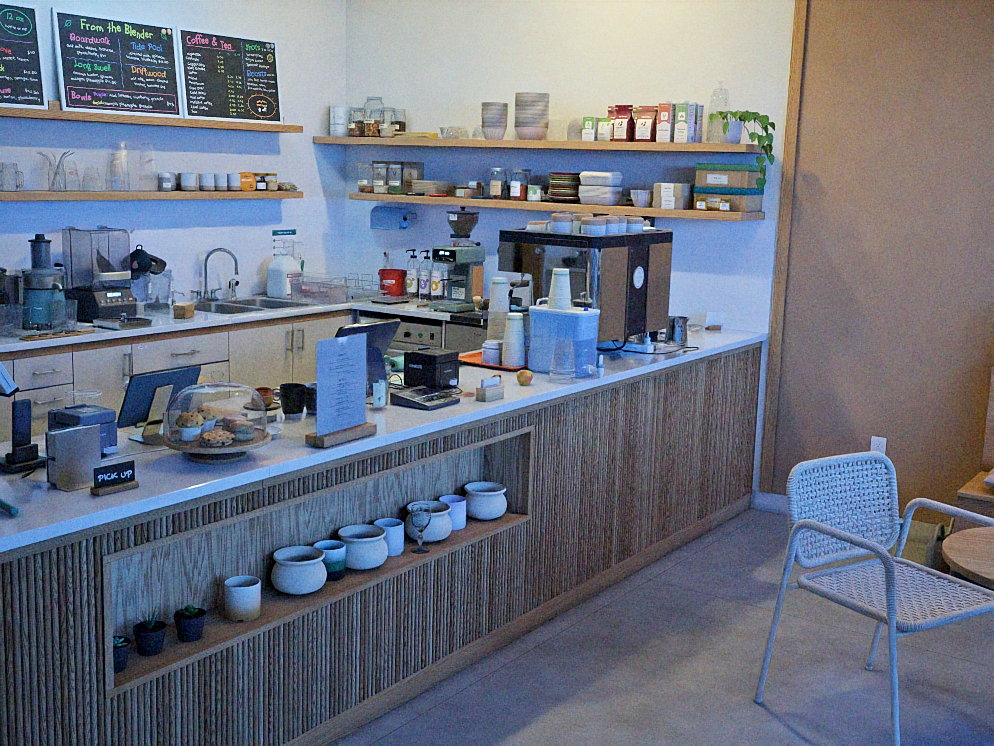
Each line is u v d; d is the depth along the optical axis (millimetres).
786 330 5877
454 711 3759
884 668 4192
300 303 6572
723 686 4001
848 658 4266
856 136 5564
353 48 7242
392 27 7050
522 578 4319
